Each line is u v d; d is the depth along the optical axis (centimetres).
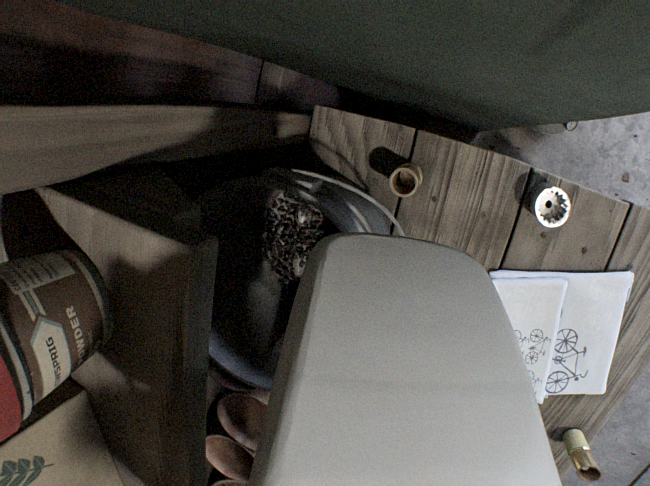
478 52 15.8
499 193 39.4
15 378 9.4
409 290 6.4
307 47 28.7
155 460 17.8
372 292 6.3
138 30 35.3
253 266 47.0
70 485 16.9
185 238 13.2
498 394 5.1
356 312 5.9
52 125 13.8
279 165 47.4
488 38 13.0
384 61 27.5
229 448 57.9
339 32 20.2
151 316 14.1
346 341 5.5
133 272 13.8
